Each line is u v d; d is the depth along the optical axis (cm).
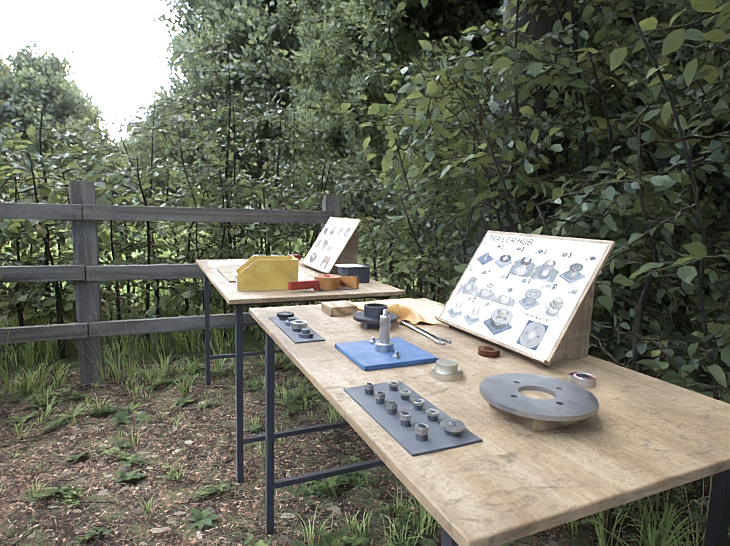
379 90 956.8
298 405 265.6
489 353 111.9
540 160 268.1
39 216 263.2
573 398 79.0
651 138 195.5
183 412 239.8
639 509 169.4
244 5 1345.4
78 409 246.1
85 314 282.4
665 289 182.8
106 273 280.6
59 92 1532.9
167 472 192.0
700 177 155.5
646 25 145.8
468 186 364.0
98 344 285.5
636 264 186.1
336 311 149.5
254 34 1436.7
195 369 311.7
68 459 202.6
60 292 323.8
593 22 595.9
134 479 190.1
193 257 397.9
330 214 332.7
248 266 187.2
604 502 57.9
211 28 1489.3
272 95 1550.6
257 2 1591.4
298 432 197.8
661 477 62.9
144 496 179.5
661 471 64.4
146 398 268.9
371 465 174.1
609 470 64.2
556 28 282.0
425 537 160.2
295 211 322.1
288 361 338.6
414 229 325.5
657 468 65.1
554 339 105.6
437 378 96.8
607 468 64.7
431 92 250.4
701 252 134.7
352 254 241.8
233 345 354.7
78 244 275.9
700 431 76.8
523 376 88.8
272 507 159.9
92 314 283.9
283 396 266.0
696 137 154.1
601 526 148.5
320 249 259.8
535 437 73.0
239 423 186.6
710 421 80.7
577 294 107.1
